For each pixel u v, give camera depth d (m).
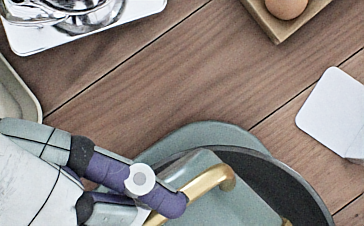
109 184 0.473
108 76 0.918
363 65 0.939
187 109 0.924
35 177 0.450
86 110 0.915
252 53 0.930
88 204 0.459
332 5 0.938
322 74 0.936
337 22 0.938
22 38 0.884
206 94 0.925
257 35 0.931
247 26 0.930
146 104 0.920
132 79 0.920
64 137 0.468
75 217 0.454
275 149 0.930
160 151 0.884
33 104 0.900
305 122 0.930
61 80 0.914
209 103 0.926
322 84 0.933
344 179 0.935
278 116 0.931
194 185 0.538
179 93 0.923
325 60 0.936
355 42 0.939
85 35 0.889
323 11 0.937
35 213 0.451
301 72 0.934
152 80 0.921
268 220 0.592
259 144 0.894
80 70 0.916
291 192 0.810
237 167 0.837
